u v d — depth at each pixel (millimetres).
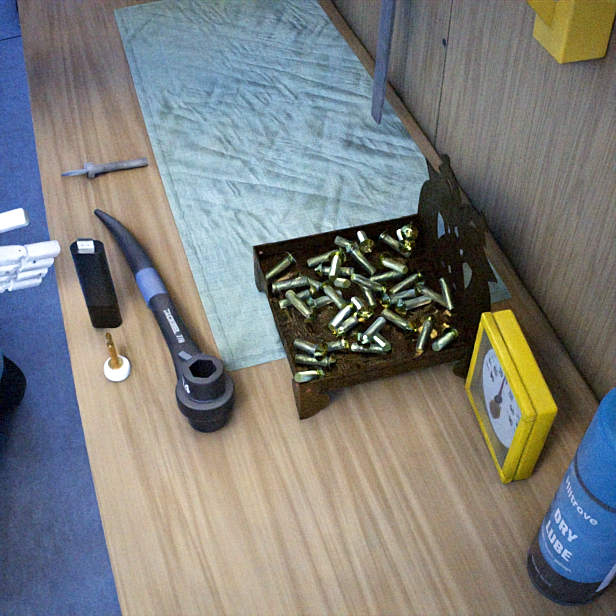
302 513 658
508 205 816
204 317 787
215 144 951
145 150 946
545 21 579
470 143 864
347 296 760
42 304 1920
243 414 718
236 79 1035
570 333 757
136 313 790
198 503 663
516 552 636
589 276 702
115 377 733
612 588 614
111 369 733
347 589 617
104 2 1169
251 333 774
